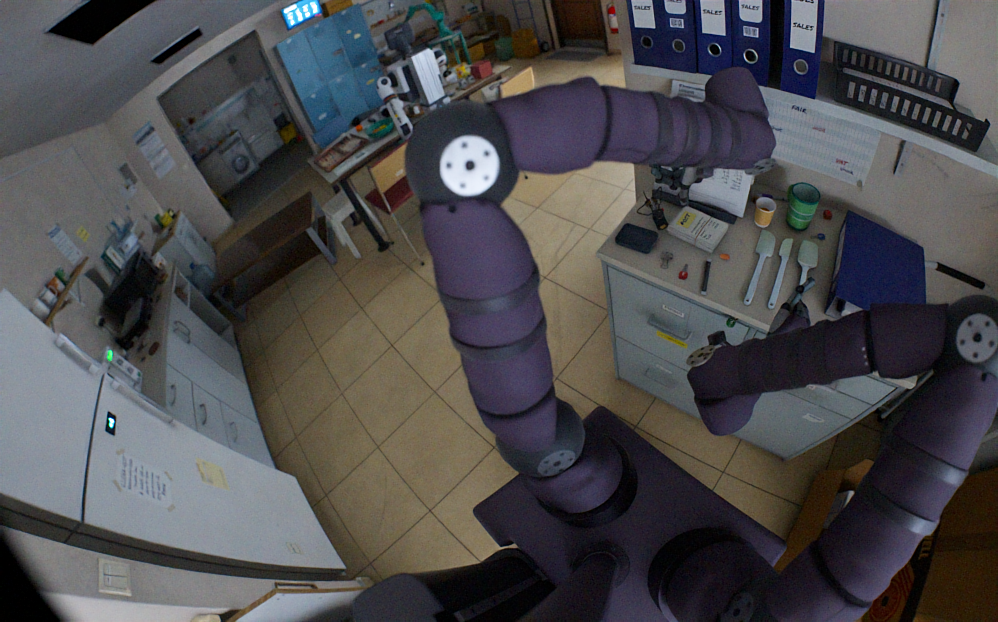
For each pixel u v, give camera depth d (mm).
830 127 743
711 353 425
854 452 888
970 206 479
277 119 5475
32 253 569
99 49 748
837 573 122
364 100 4466
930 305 193
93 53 721
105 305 1091
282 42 3272
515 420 325
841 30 573
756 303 719
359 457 1404
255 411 1625
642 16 664
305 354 1978
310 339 2074
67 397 295
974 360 122
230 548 492
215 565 410
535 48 5443
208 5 1573
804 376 293
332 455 1412
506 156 268
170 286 1432
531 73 2655
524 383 317
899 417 810
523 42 5330
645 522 395
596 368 1619
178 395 928
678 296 862
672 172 643
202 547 403
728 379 376
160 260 1737
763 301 717
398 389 1710
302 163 4662
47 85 510
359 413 1612
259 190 4458
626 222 1017
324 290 2429
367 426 1547
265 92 5180
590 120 283
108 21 627
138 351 980
